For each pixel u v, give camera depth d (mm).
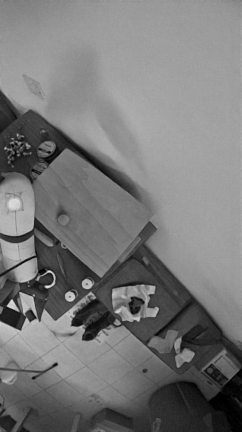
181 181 266
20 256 297
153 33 92
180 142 200
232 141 133
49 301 504
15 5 107
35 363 1225
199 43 75
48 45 194
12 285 308
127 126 265
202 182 223
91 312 1197
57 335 1269
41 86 376
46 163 549
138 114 219
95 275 512
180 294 893
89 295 1316
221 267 353
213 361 736
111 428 926
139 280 881
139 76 155
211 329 811
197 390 984
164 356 801
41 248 531
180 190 289
